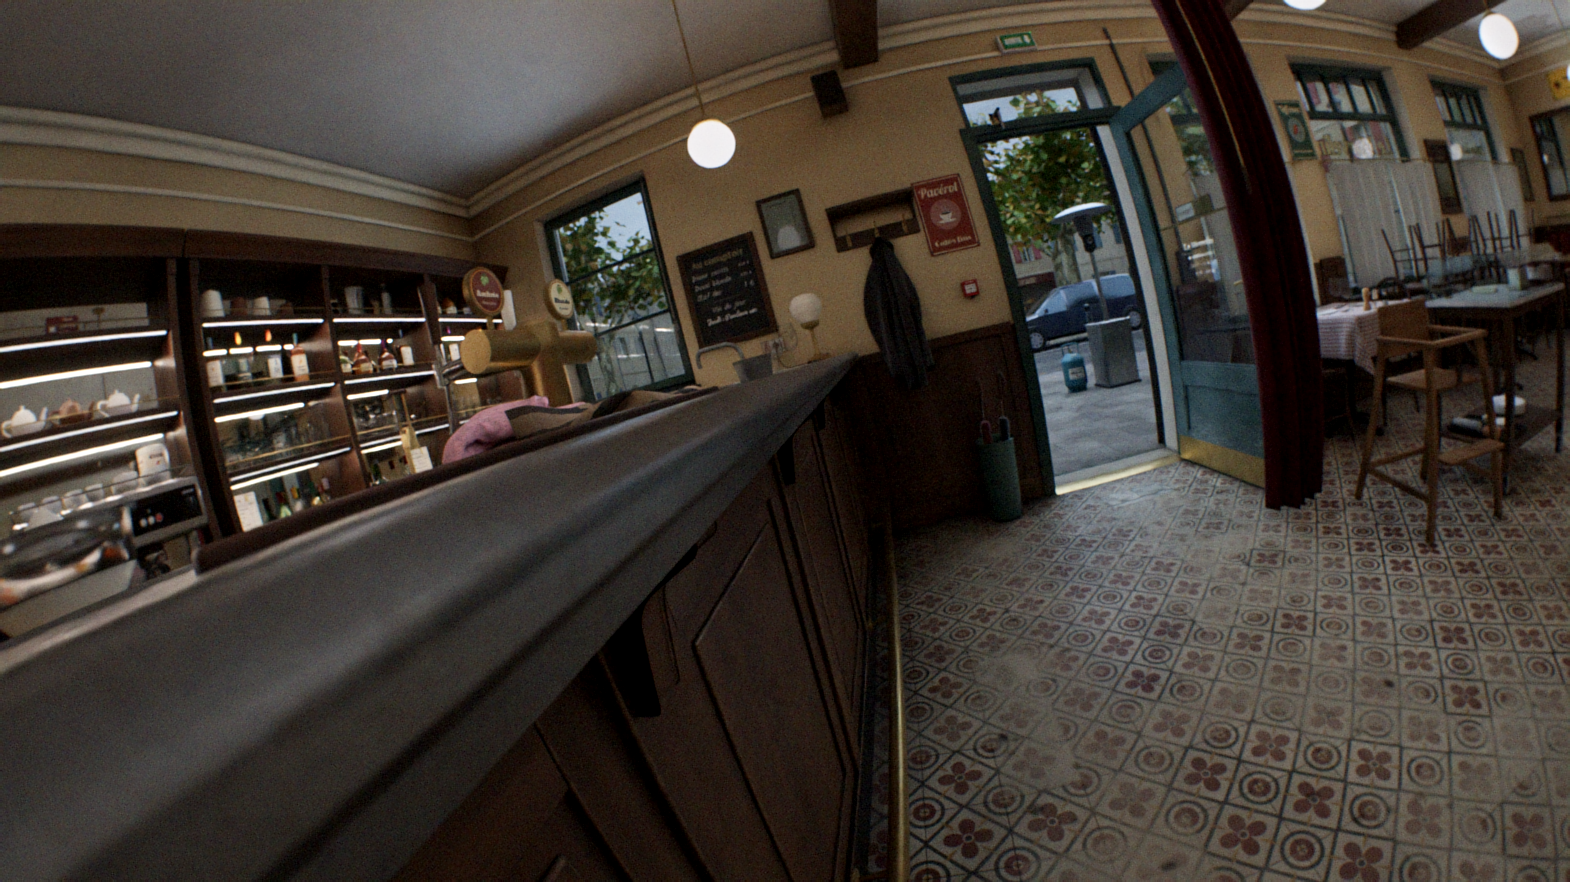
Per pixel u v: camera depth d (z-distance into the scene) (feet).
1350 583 3.208
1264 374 4.859
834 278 9.172
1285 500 4.949
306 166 5.764
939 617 6.218
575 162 9.673
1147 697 3.513
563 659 0.426
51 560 0.391
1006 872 2.485
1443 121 4.692
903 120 8.352
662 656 1.122
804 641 2.977
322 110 4.954
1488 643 1.346
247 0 2.414
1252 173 4.194
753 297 9.469
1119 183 8.379
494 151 8.602
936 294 8.871
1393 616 2.455
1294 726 2.320
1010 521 8.493
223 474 3.930
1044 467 8.981
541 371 2.634
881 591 7.434
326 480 5.812
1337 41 5.289
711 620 1.741
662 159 9.333
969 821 3.051
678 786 1.130
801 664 2.720
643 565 0.602
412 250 8.571
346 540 0.220
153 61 2.032
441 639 0.230
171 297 3.284
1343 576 3.362
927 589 7.066
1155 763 2.810
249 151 4.542
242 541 0.292
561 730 0.866
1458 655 1.558
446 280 8.813
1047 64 7.528
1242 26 6.116
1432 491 2.741
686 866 1.081
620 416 1.016
